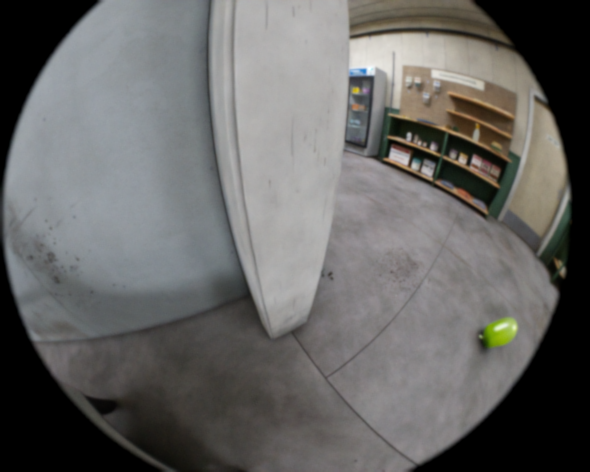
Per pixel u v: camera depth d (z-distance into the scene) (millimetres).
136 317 453
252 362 483
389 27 1380
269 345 548
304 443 198
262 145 179
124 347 385
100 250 289
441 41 854
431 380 294
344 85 183
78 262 242
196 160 359
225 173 227
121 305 391
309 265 367
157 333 507
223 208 465
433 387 261
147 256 393
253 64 123
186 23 158
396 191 1687
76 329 247
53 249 164
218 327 595
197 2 128
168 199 364
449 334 438
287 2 85
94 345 300
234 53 109
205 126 329
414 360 404
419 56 1353
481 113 978
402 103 2083
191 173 368
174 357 439
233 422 261
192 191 392
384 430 182
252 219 224
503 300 405
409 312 605
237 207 213
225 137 171
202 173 384
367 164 2461
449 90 1262
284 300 401
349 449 146
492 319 362
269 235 255
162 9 100
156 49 166
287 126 181
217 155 354
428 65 1328
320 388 392
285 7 90
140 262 386
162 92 234
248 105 147
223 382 398
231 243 542
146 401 220
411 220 1229
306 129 195
